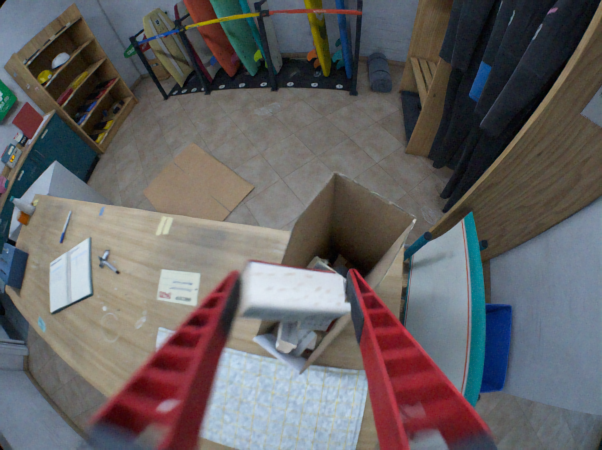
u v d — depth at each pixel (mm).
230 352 486
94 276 585
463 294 723
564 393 416
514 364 814
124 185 1900
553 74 299
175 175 1854
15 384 813
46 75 1086
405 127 1846
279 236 589
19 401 682
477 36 617
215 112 2129
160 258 591
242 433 407
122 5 1528
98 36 1661
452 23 690
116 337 508
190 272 570
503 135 700
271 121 1994
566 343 520
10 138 1034
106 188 1922
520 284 952
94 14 1413
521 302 911
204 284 556
